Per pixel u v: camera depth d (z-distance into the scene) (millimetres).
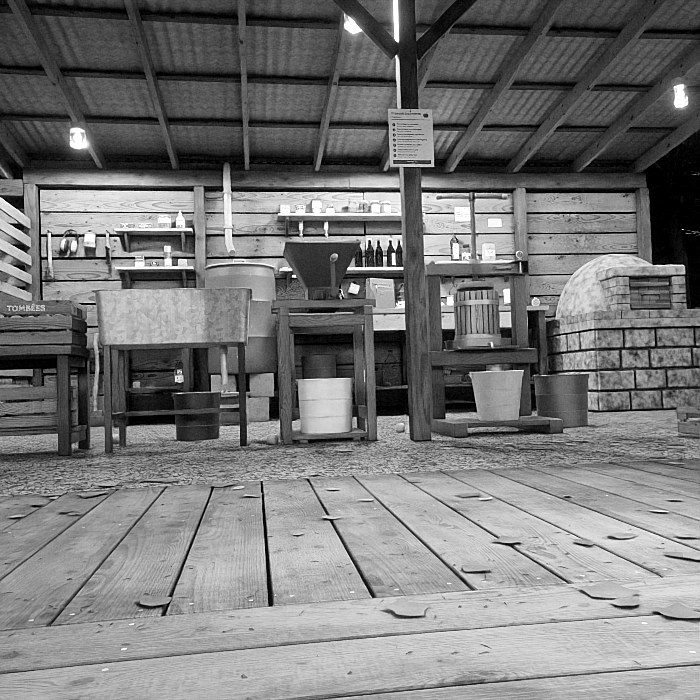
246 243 6036
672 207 8043
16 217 5360
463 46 4598
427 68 4558
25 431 3200
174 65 4653
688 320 5252
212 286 5469
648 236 6470
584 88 4968
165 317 3279
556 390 3840
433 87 5040
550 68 4919
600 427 3745
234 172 5968
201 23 4191
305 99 5169
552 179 6372
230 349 5380
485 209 6358
